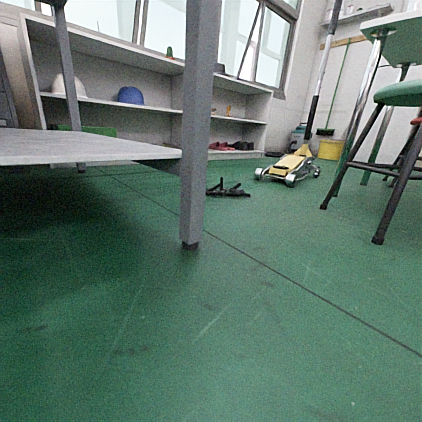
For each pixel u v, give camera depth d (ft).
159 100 6.501
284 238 2.076
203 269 1.532
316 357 0.972
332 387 0.862
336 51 10.563
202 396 0.801
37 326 1.026
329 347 1.023
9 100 3.474
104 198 2.829
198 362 0.915
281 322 1.140
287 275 1.528
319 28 10.746
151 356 0.926
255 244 1.927
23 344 0.943
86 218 2.206
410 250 2.018
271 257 1.740
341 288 1.433
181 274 1.463
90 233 1.915
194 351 0.959
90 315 1.102
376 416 0.782
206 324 1.098
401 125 7.773
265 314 1.184
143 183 3.695
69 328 1.026
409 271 1.684
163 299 1.239
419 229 2.535
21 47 4.070
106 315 1.108
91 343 0.963
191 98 1.362
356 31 9.872
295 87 11.016
